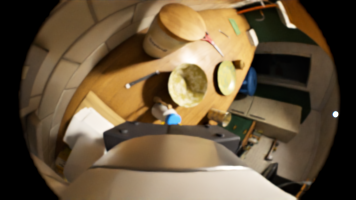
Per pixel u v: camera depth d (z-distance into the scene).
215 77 0.423
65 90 0.098
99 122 0.173
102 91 0.203
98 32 0.079
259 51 1.213
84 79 0.163
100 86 0.197
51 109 0.059
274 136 1.105
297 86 0.831
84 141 0.105
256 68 2.537
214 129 0.075
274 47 0.840
